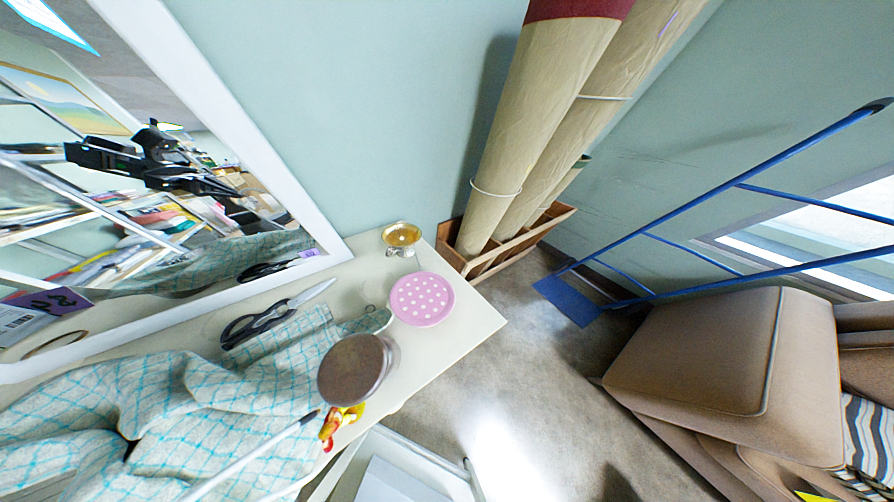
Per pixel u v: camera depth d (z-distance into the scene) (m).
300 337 0.283
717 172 0.660
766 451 0.391
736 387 0.442
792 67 0.489
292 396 0.208
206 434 0.177
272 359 0.248
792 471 0.416
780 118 0.532
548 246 1.421
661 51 0.282
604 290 1.209
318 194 0.340
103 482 0.142
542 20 0.213
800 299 0.580
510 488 0.618
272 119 0.230
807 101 0.494
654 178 0.791
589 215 1.075
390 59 0.243
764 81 0.524
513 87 0.274
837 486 0.400
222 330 0.294
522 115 0.288
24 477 0.156
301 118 0.243
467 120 0.382
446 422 0.733
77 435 0.169
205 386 0.188
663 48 0.278
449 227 0.716
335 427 0.169
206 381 0.193
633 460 0.669
